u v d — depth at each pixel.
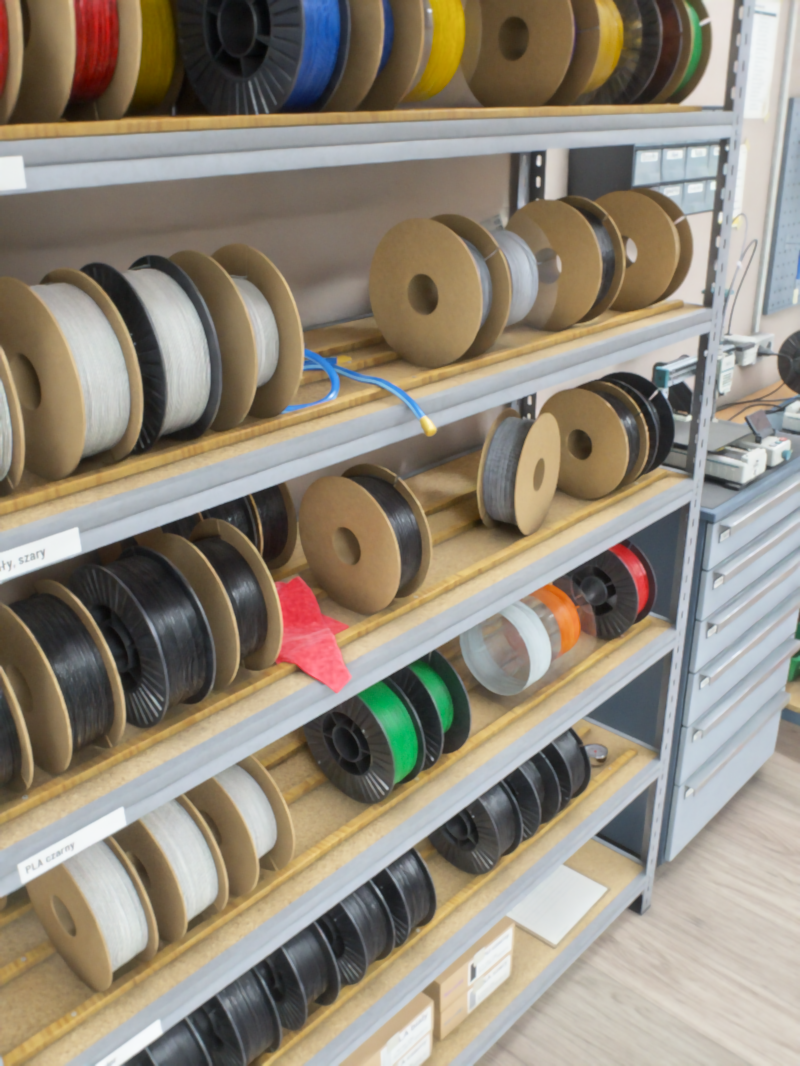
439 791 1.534
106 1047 1.118
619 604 1.894
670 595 2.099
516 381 1.347
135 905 1.148
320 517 1.385
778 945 2.198
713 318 1.727
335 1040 1.490
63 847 0.992
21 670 1.024
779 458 2.179
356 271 1.684
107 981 1.136
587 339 1.517
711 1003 2.060
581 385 1.778
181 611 1.087
